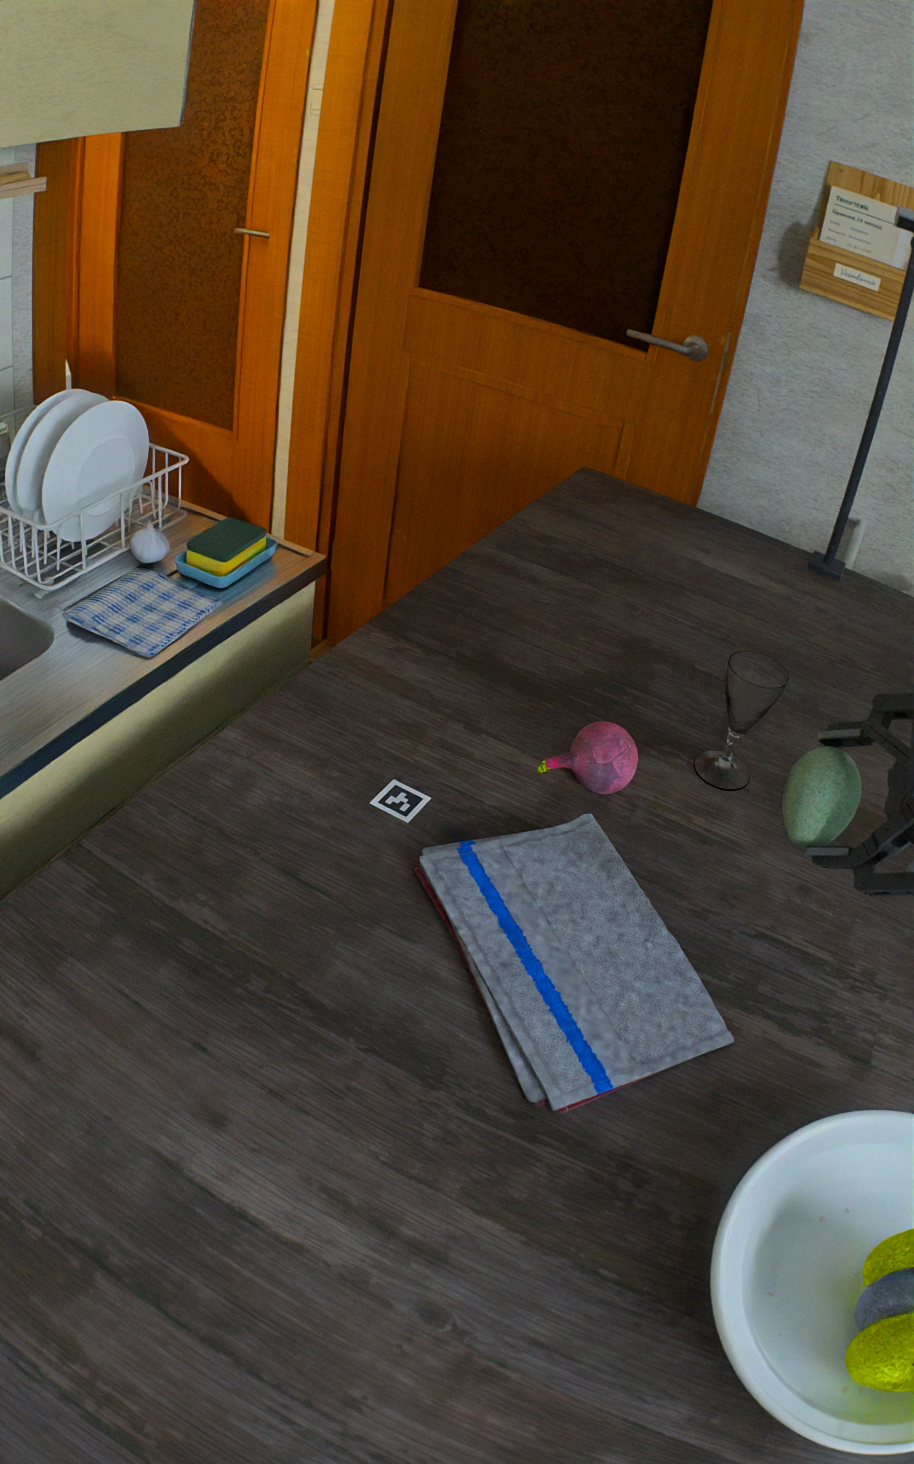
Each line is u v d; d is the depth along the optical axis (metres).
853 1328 0.546
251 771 0.981
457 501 2.196
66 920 0.790
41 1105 0.640
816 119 1.498
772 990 0.828
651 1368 0.531
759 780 1.074
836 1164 0.642
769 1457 0.467
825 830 0.658
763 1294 0.573
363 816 0.951
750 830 1.003
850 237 1.562
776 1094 0.734
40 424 1.097
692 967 0.818
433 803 0.979
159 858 0.867
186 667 1.111
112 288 2.685
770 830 1.007
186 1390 0.482
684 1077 0.744
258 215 2.328
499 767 1.037
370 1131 0.675
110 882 0.834
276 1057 0.717
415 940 0.834
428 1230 0.613
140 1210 0.589
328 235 2.050
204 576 1.173
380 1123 0.682
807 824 0.660
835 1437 0.433
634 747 0.997
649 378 1.820
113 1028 0.711
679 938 0.870
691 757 1.093
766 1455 0.468
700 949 0.861
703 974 0.837
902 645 1.384
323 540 2.484
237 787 0.959
